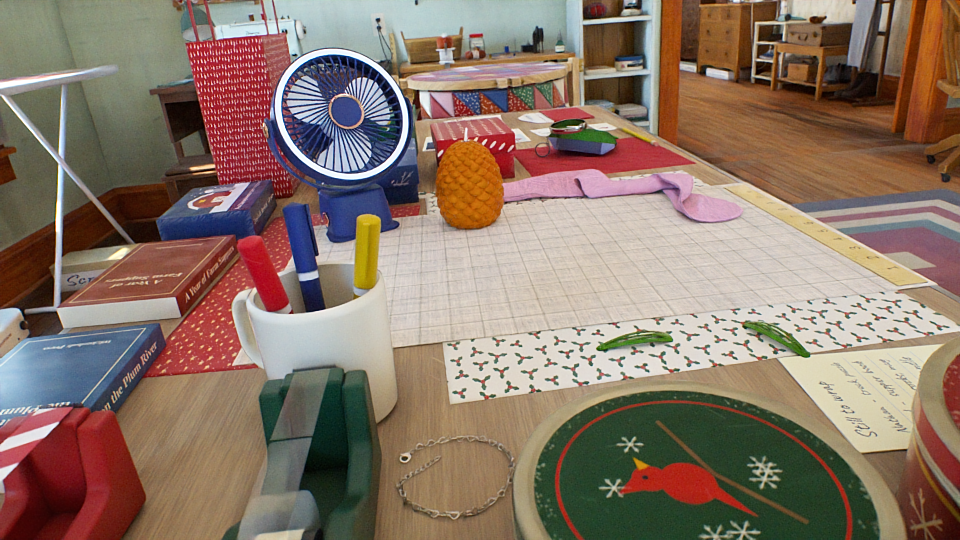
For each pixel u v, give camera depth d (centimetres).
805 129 446.9
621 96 351.2
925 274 215.1
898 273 53.0
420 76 184.3
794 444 25.4
